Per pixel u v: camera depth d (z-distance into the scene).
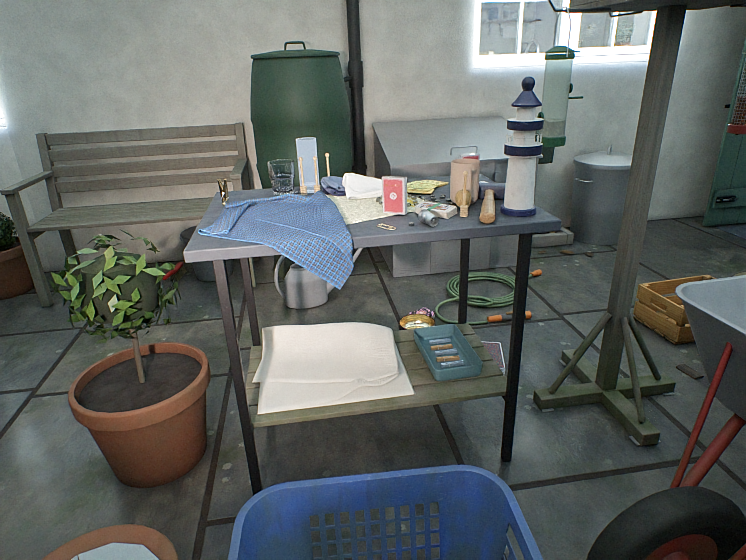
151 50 2.725
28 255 2.513
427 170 2.613
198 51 2.760
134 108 2.821
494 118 3.098
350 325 1.666
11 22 2.582
